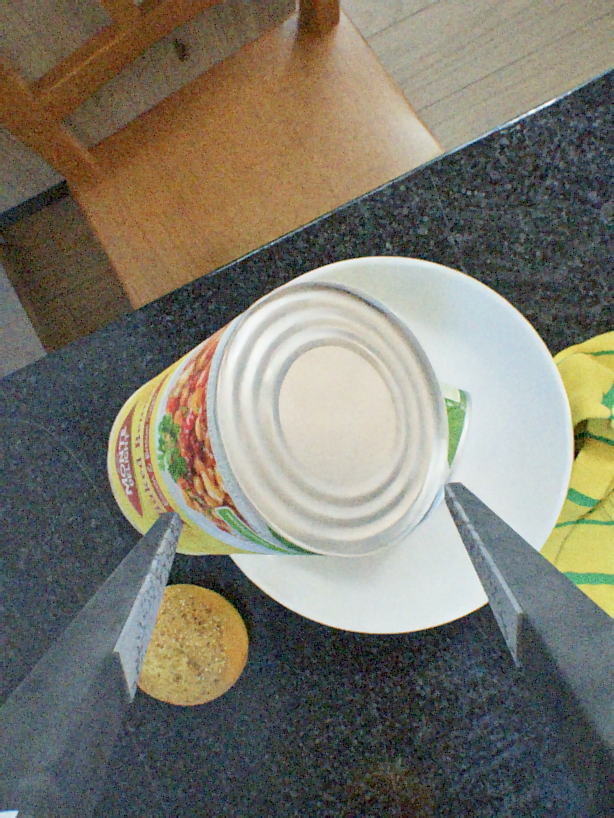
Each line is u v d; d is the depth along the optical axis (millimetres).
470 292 328
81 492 376
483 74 1082
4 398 374
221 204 656
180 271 661
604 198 359
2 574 380
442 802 380
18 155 883
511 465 351
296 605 336
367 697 378
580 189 359
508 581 124
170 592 358
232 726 381
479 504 157
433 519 361
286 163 652
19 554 379
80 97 554
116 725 114
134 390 372
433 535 360
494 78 1082
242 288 367
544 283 362
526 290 363
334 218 364
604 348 350
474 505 157
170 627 344
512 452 351
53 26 681
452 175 361
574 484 335
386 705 378
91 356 371
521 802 379
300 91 648
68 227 1115
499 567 129
